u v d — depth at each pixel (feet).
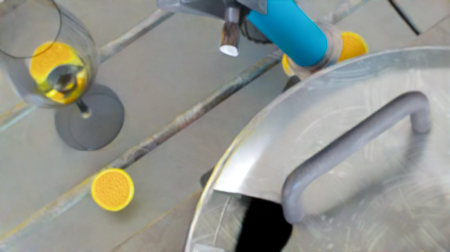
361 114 2.108
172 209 3.091
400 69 2.149
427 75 2.132
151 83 3.402
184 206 3.088
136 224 3.265
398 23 3.383
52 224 3.291
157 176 3.305
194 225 2.161
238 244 2.142
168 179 3.299
